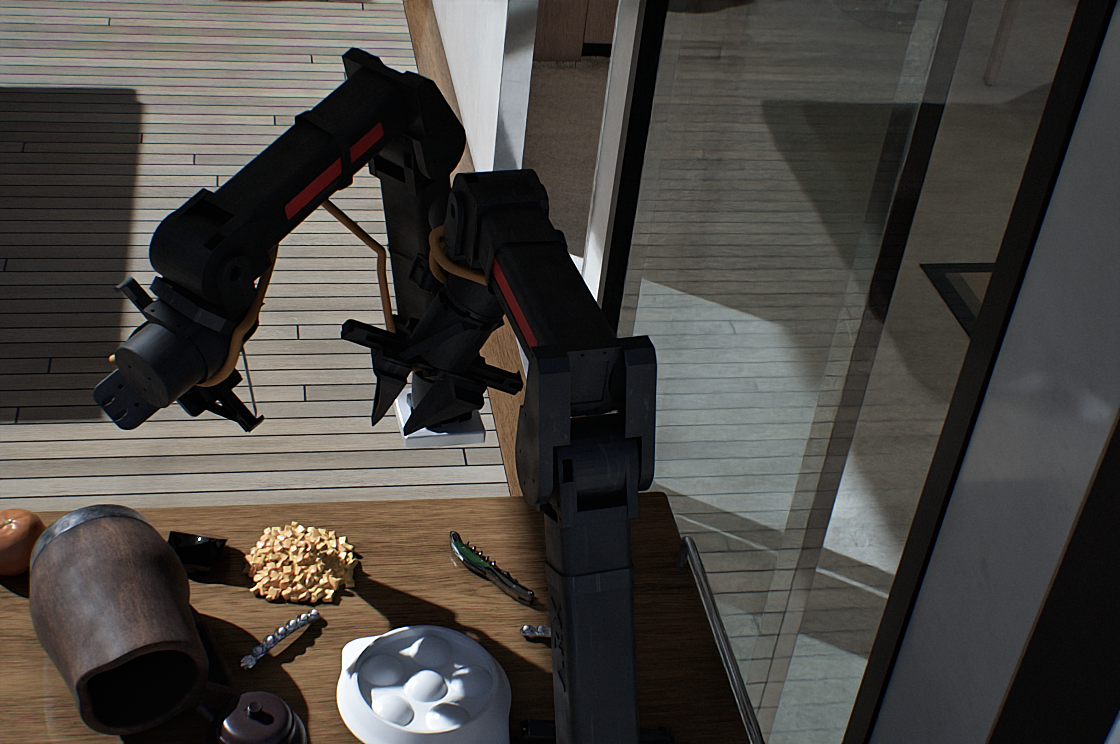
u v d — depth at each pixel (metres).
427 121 1.351
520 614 1.463
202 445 2.936
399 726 1.297
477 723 1.313
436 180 1.402
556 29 4.405
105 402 1.301
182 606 1.291
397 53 4.413
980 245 3.865
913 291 3.654
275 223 1.266
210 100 4.065
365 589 1.468
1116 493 1.041
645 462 1.085
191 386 1.266
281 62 4.289
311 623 1.421
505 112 3.519
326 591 1.454
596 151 4.057
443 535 1.540
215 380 1.290
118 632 1.236
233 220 1.230
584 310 1.101
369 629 1.427
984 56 4.833
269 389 3.096
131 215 3.569
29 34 4.268
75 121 3.899
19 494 2.775
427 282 1.360
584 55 4.512
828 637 2.694
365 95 1.323
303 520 1.537
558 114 4.208
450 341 1.301
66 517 1.336
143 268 3.398
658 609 1.487
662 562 1.541
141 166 3.753
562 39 4.426
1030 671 1.160
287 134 1.299
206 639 1.367
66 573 1.279
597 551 1.087
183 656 1.316
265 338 3.235
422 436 1.637
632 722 1.114
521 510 1.582
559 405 1.050
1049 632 1.131
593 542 1.085
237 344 1.263
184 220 1.236
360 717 1.311
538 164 3.968
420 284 1.363
